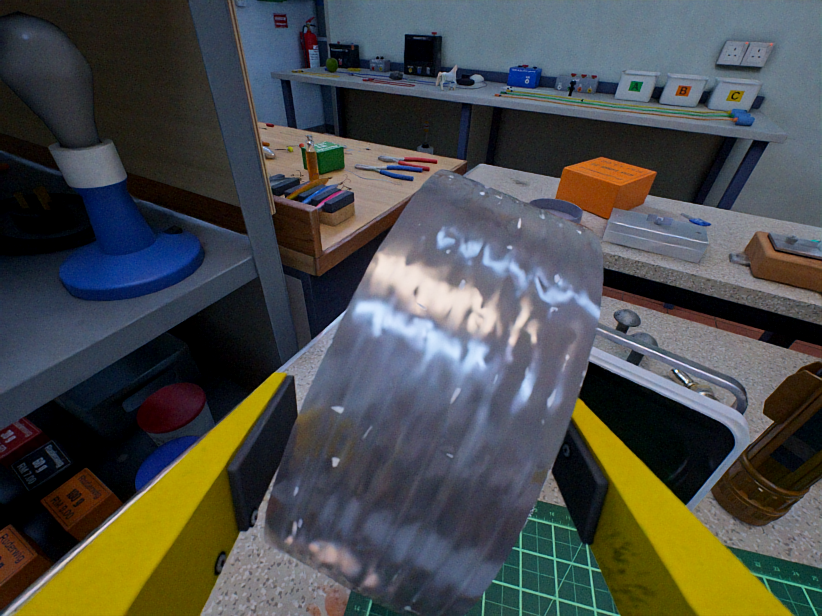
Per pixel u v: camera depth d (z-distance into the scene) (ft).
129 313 1.075
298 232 1.635
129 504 1.004
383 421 0.236
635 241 1.844
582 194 2.194
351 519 0.250
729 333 1.668
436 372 0.237
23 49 0.843
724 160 5.913
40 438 1.867
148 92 1.353
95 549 0.164
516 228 0.297
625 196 2.116
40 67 0.864
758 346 1.605
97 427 1.887
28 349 0.949
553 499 1.054
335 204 1.886
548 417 0.231
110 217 1.110
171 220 1.559
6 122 2.040
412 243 0.265
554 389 0.235
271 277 1.457
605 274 1.990
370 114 8.658
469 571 0.241
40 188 1.422
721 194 6.326
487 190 0.345
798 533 1.005
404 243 0.265
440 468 0.233
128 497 1.773
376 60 7.612
